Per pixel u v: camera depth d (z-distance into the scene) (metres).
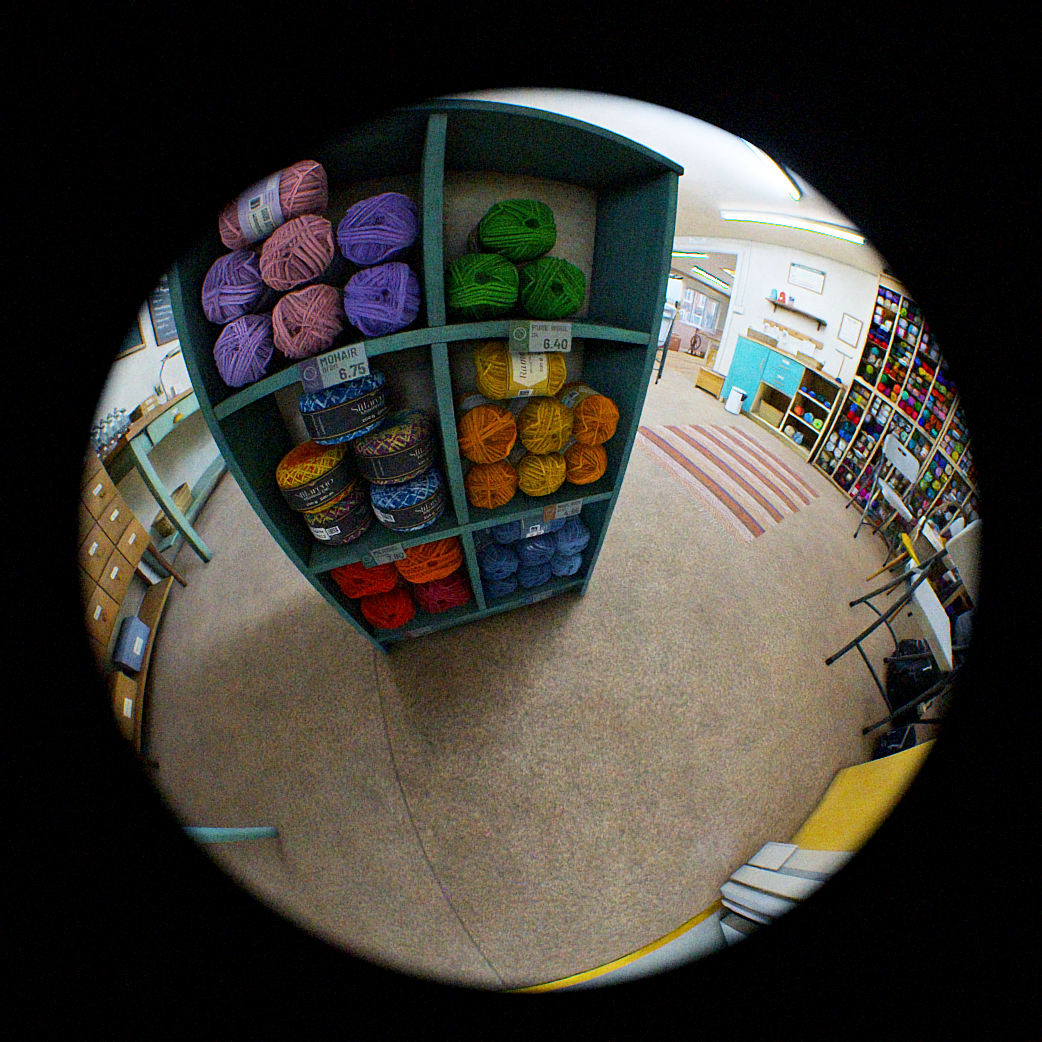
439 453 0.502
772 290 1.346
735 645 0.671
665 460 1.357
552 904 0.228
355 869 0.227
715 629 0.713
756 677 0.591
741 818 0.314
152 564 0.513
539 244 0.183
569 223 0.244
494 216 0.150
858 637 0.453
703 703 0.564
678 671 0.634
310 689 0.538
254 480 0.239
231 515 0.995
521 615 0.751
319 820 0.296
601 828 0.373
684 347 6.241
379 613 0.522
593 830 0.371
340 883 0.178
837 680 0.508
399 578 0.568
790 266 0.980
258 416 0.242
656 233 0.182
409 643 0.673
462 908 0.207
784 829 0.233
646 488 1.175
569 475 0.482
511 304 0.243
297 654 0.597
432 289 0.186
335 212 0.120
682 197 0.917
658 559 0.899
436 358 0.243
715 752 0.466
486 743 0.517
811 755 0.367
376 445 0.305
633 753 0.497
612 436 0.458
